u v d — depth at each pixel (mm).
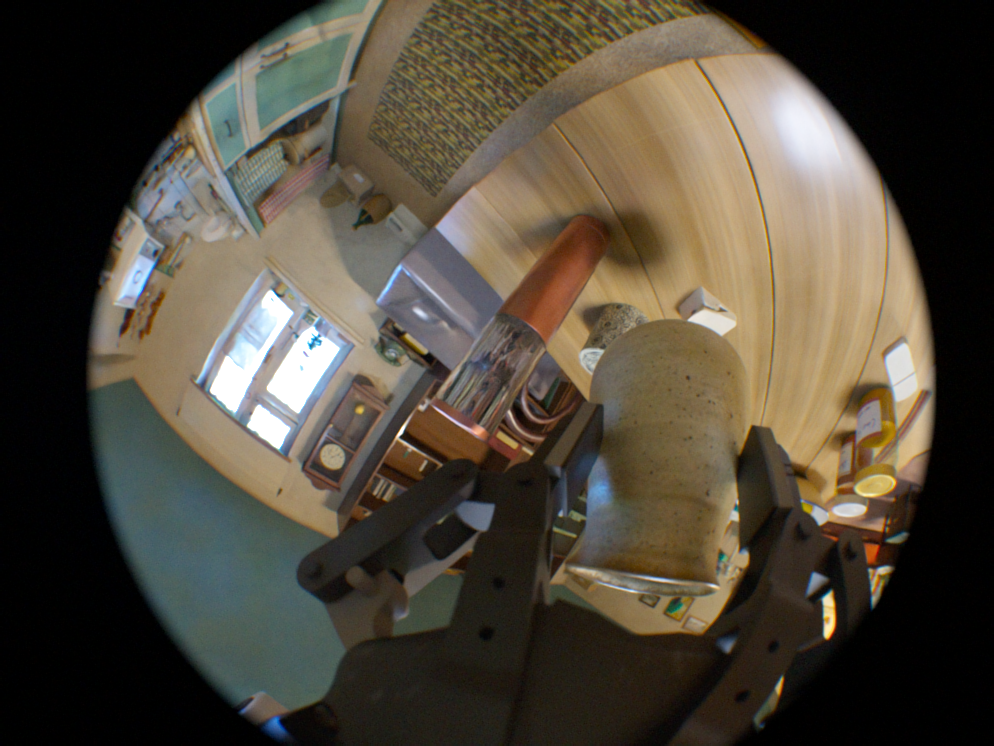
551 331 192
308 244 1294
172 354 681
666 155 124
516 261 352
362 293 1613
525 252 326
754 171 83
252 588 550
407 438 1852
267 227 1054
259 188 640
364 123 813
